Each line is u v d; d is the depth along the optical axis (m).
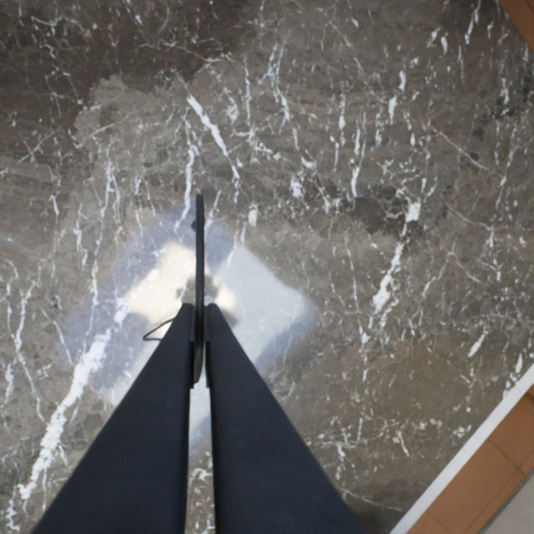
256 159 0.544
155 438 0.072
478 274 0.654
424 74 0.579
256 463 0.068
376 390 0.645
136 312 0.541
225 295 0.565
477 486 1.627
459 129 0.605
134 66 0.493
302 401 0.619
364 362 0.632
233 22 0.511
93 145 0.497
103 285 0.526
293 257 0.578
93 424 0.552
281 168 0.554
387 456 0.671
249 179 0.547
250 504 0.059
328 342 0.613
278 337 0.593
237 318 0.574
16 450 0.535
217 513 0.065
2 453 0.531
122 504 0.057
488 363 0.687
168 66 0.502
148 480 0.062
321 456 0.642
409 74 0.574
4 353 0.512
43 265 0.506
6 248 0.494
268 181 0.553
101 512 0.056
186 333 0.119
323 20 0.535
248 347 0.585
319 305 0.599
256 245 0.563
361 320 0.619
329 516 0.058
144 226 0.526
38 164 0.487
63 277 0.514
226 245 0.554
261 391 0.091
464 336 0.667
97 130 0.495
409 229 0.613
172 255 0.540
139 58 0.493
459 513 1.628
